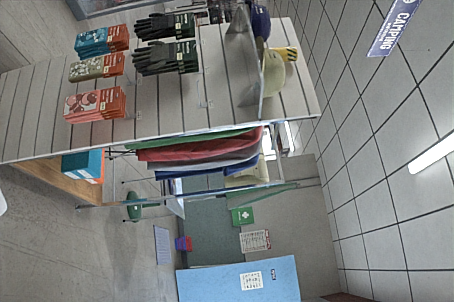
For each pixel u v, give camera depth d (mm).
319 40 5031
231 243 5940
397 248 3240
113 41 1123
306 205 6161
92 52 1156
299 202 6191
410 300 2911
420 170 2625
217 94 1187
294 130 8180
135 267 3141
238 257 5832
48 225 1670
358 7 3348
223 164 1659
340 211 5265
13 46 1450
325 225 5989
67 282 1738
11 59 1434
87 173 1659
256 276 4938
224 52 1274
